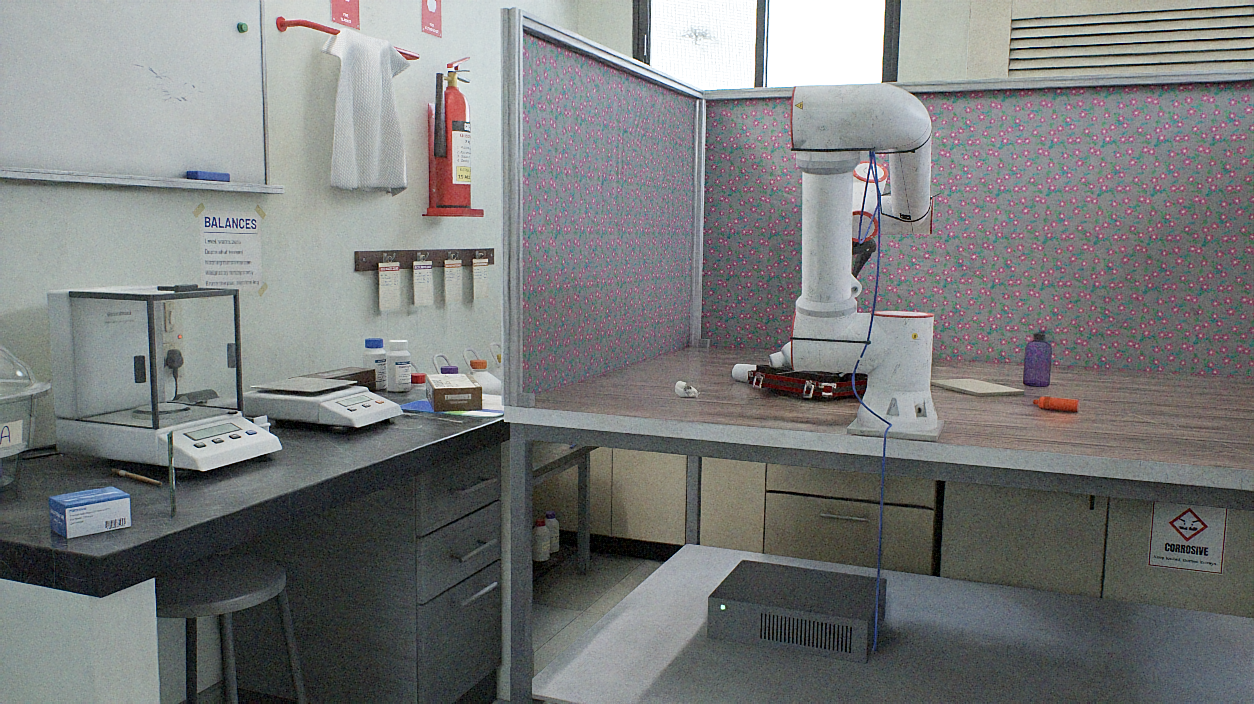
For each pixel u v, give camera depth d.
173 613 1.880
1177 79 2.703
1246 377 2.747
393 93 2.954
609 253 2.633
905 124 1.743
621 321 2.737
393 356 2.807
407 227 3.250
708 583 2.979
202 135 2.415
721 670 2.389
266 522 1.699
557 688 2.283
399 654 2.356
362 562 2.365
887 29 3.919
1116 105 2.790
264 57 2.585
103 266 2.193
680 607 2.786
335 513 2.378
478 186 3.649
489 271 3.759
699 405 2.186
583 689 2.280
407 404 2.610
